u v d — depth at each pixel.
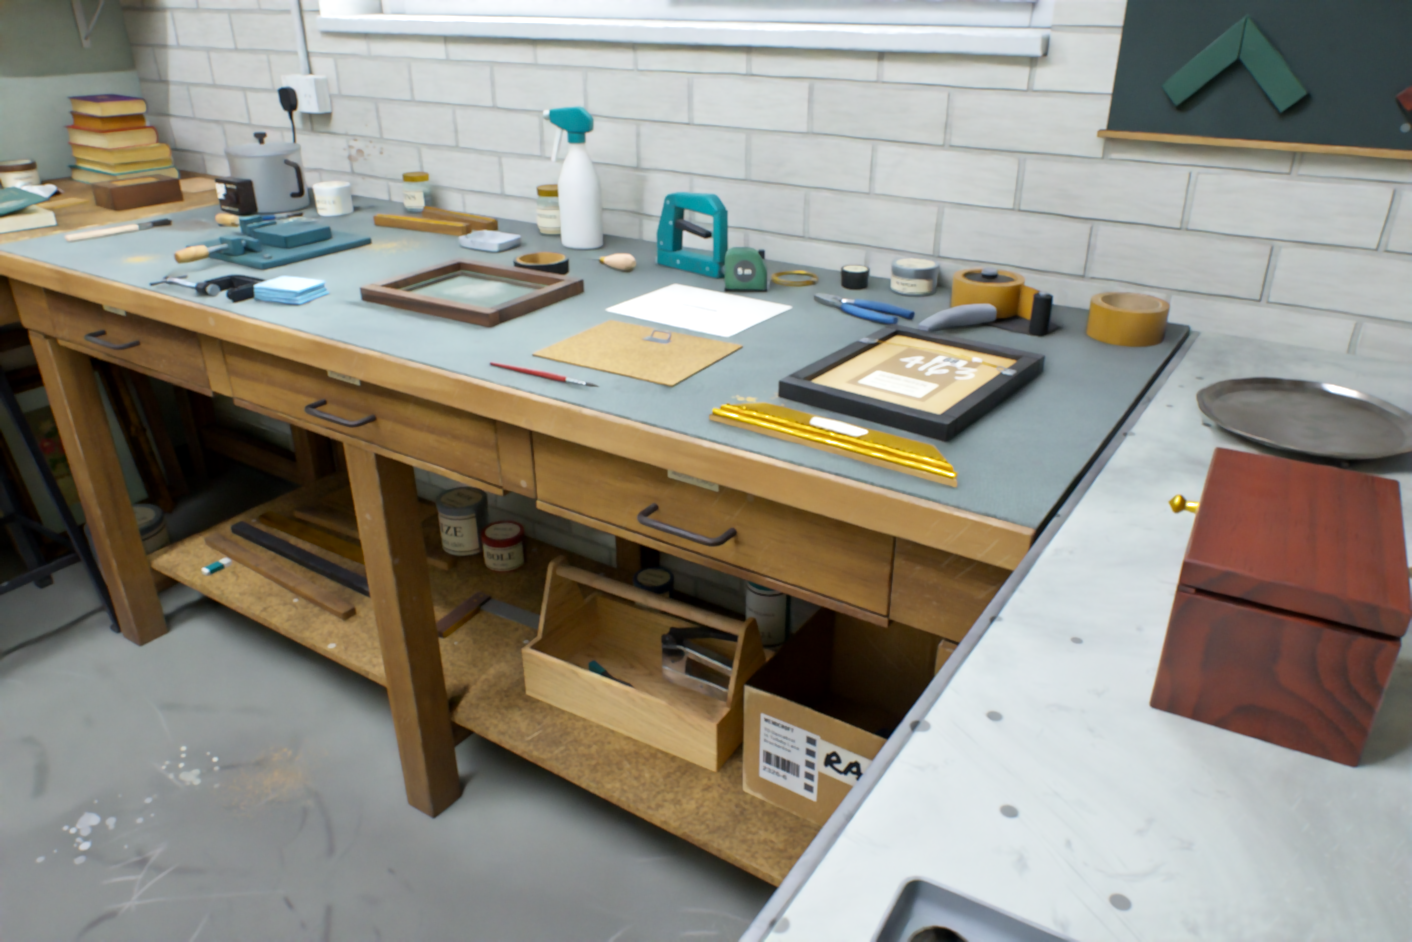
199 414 2.971
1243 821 0.599
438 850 1.745
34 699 2.115
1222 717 0.669
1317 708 0.635
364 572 2.205
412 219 2.024
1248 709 0.658
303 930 1.598
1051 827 0.595
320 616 2.053
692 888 1.671
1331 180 1.305
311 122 2.364
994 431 1.118
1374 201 1.288
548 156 2.008
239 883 1.682
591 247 1.874
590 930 1.597
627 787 1.616
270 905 1.642
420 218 2.035
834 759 1.470
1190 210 1.409
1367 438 1.063
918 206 1.624
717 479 1.099
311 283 1.586
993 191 1.549
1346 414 1.122
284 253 1.799
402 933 1.593
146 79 2.665
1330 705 0.630
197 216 2.152
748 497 1.116
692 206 1.675
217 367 1.637
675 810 1.570
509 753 1.964
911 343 1.345
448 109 2.110
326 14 2.225
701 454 1.099
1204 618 0.649
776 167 1.739
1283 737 0.653
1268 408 1.138
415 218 2.023
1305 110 1.278
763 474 1.061
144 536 2.452
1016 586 0.836
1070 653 0.749
